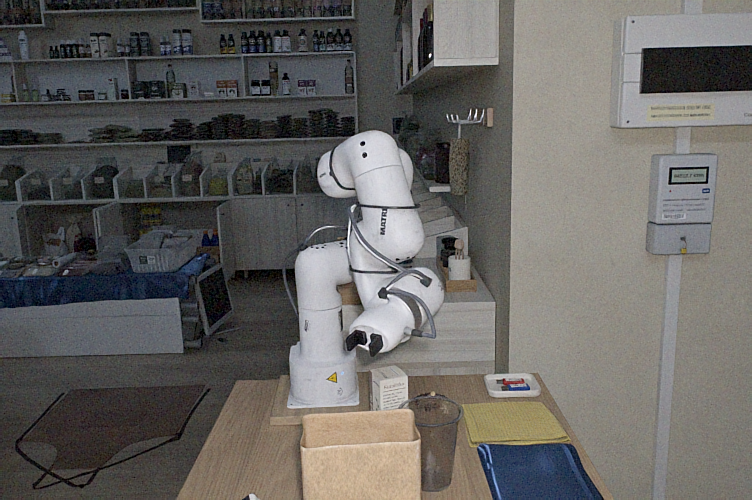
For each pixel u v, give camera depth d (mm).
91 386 3593
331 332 1173
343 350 1211
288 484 965
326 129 5853
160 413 3245
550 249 1599
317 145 5881
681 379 1671
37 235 5771
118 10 5462
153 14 5660
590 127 1539
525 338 1646
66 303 3964
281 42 5615
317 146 5883
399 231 941
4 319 3999
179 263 4052
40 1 5445
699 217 1525
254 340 4243
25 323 4005
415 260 2320
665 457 1692
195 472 1004
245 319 4674
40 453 2895
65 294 3954
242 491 950
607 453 1713
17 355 4047
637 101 1445
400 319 886
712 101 1446
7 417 3249
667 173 1504
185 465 2765
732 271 1613
